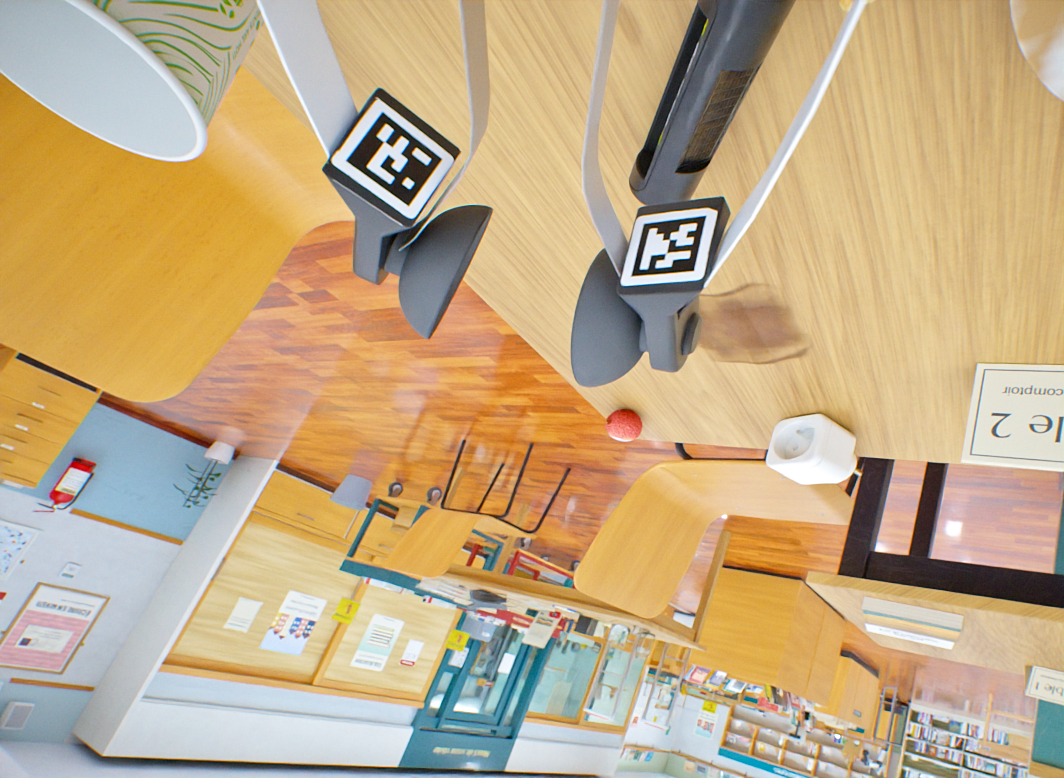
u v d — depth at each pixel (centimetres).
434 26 28.9
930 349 41.5
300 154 83.9
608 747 1066.2
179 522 566.3
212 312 91.1
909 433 53.0
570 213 38.5
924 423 50.8
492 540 529.8
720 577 460.8
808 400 52.4
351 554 482.9
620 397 62.1
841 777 1211.3
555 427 284.7
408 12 28.6
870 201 31.5
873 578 117.8
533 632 386.2
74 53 25.4
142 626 540.5
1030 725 968.8
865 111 27.1
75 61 25.4
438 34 29.3
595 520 443.3
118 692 512.1
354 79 33.2
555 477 364.9
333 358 278.8
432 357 247.3
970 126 26.5
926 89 25.5
